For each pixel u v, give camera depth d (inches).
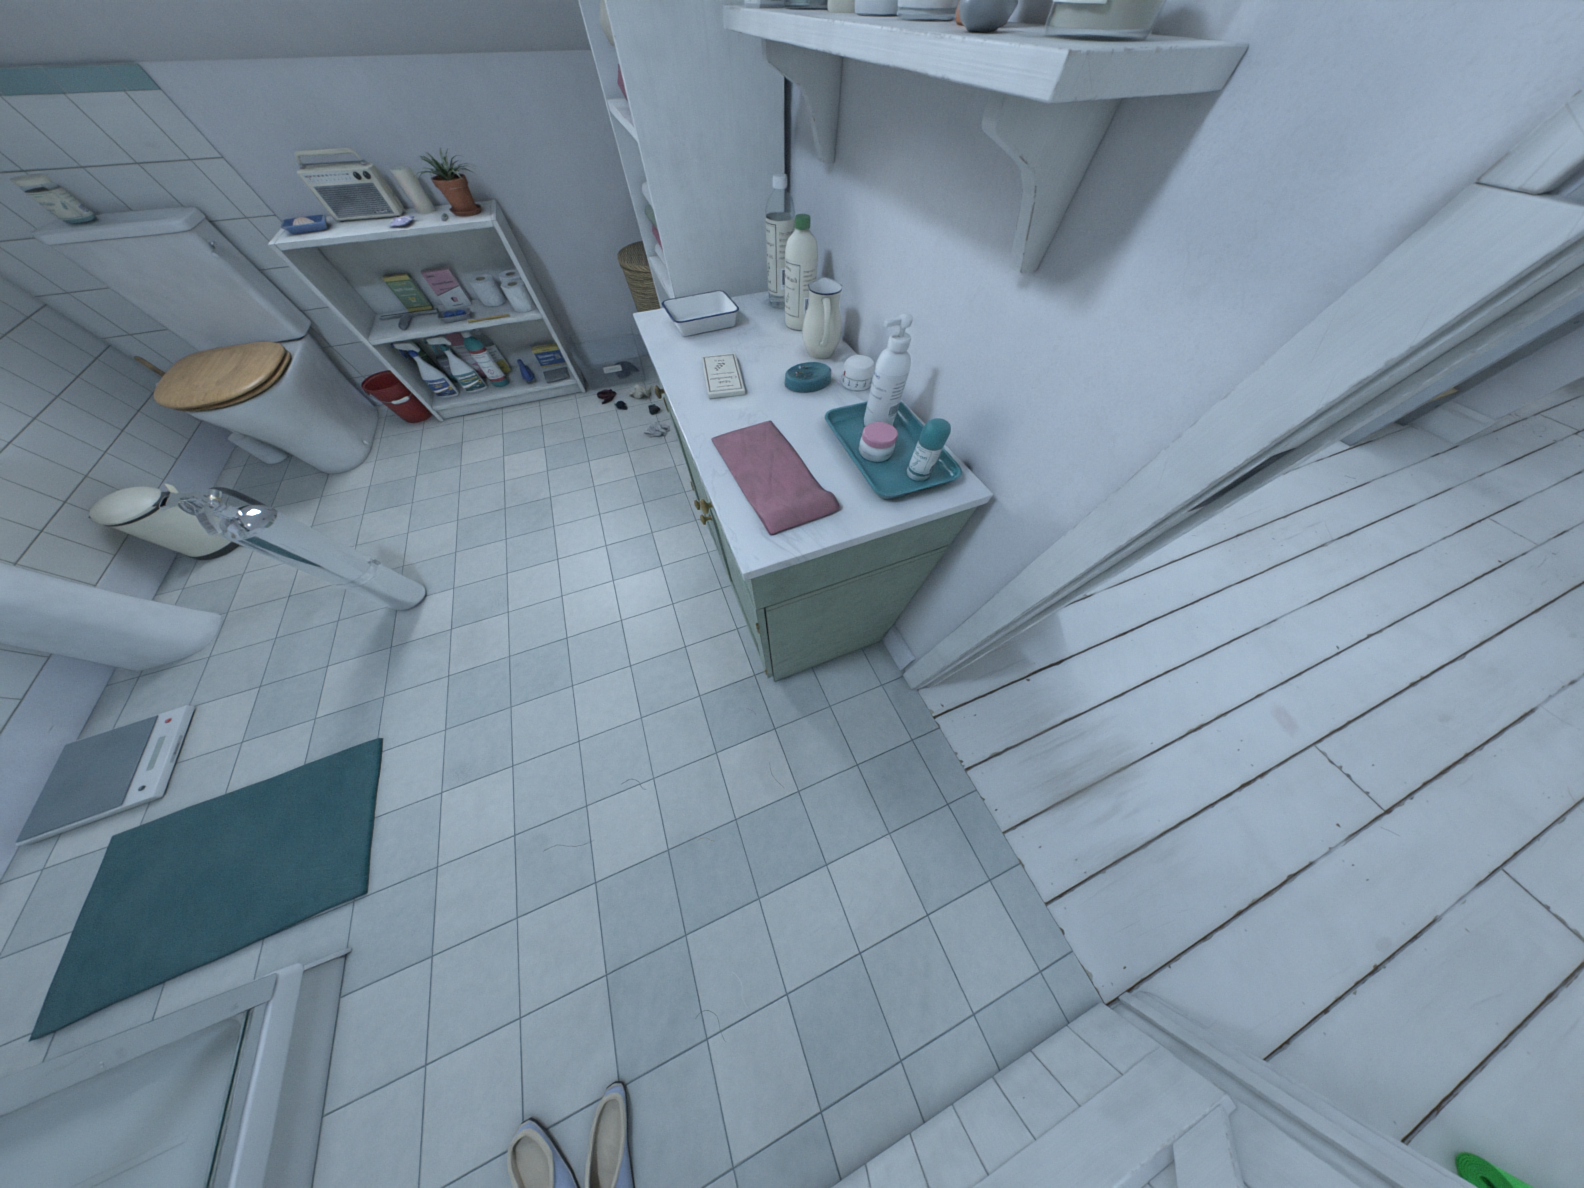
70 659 45.99
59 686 44.59
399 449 71.99
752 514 23.13
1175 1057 26.15
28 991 33.49
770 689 48.06
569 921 36.16
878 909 36.75
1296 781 42.90
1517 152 7.87
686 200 32.89
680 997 33.51
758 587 23.93
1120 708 47.12
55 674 44.62
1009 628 28.24
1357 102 9.54
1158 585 56.75
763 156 32.35
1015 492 23.40
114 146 47.16
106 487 53.99
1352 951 35.39
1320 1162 19.52
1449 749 44.81
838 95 25.52
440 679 48.52
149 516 51.43
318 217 54.56
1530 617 54.23
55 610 40.88
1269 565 58.81
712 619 53.26
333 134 52.04
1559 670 50.05
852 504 23.62
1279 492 67.26
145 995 33.40
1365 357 10.32
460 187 54.89
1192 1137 21.98
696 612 53.84
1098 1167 22.38
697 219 34.20
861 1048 31.96
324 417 63.49
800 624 33.09
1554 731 45.94
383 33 46.93
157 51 43.45
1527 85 7.85
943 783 42.54
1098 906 37.01
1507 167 8.00
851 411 27.90
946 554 32.27
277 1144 27.36
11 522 45.42
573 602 54.59
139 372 62.20
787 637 34.85
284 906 36.29
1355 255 10.27
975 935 35.78
